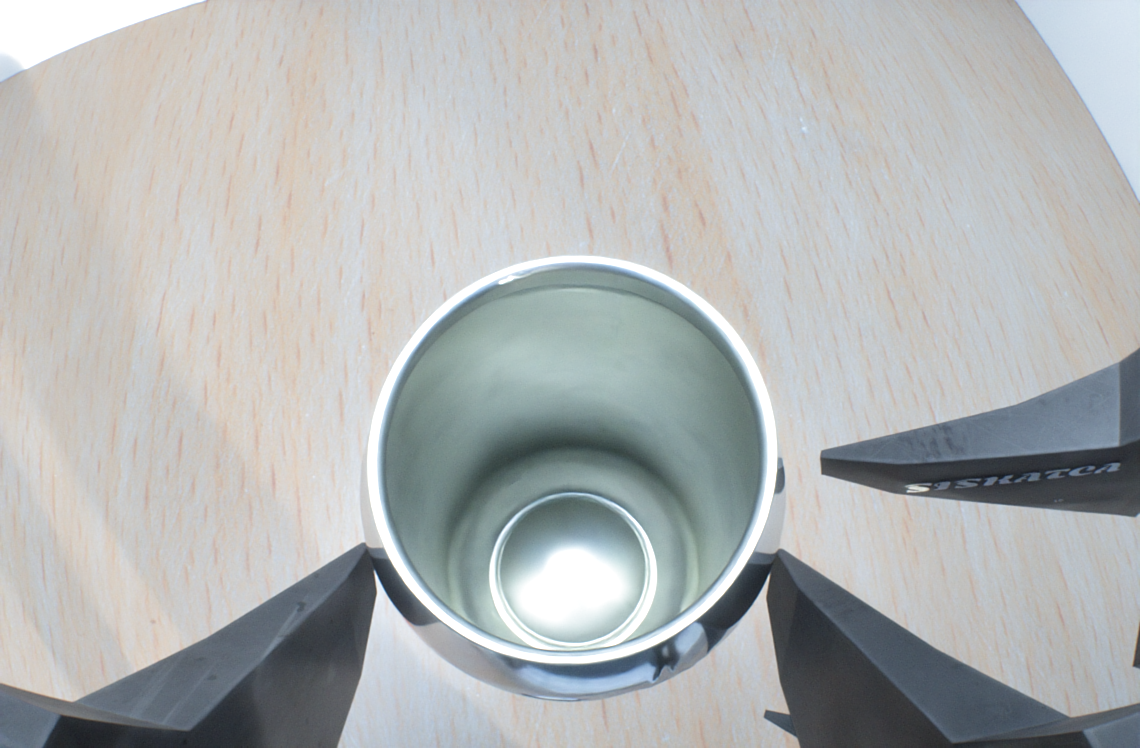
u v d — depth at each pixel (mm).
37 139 494
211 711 71
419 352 107
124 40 537
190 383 429
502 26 549
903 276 489
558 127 514
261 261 462
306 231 471
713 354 130
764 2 583
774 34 568
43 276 449
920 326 476
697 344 132
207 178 483
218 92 513
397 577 104
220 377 431
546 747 370
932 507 431
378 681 377
